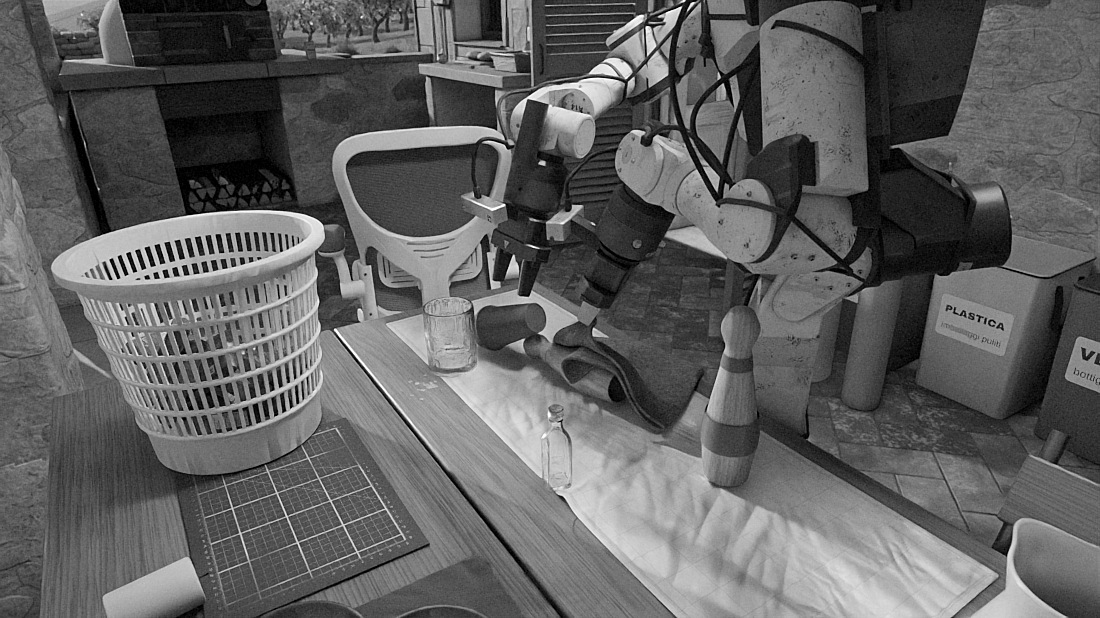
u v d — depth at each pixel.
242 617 0.658
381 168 1.834
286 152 4.859
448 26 5.853
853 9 0.613
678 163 0.790
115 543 0.757
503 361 1.125
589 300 0.935
